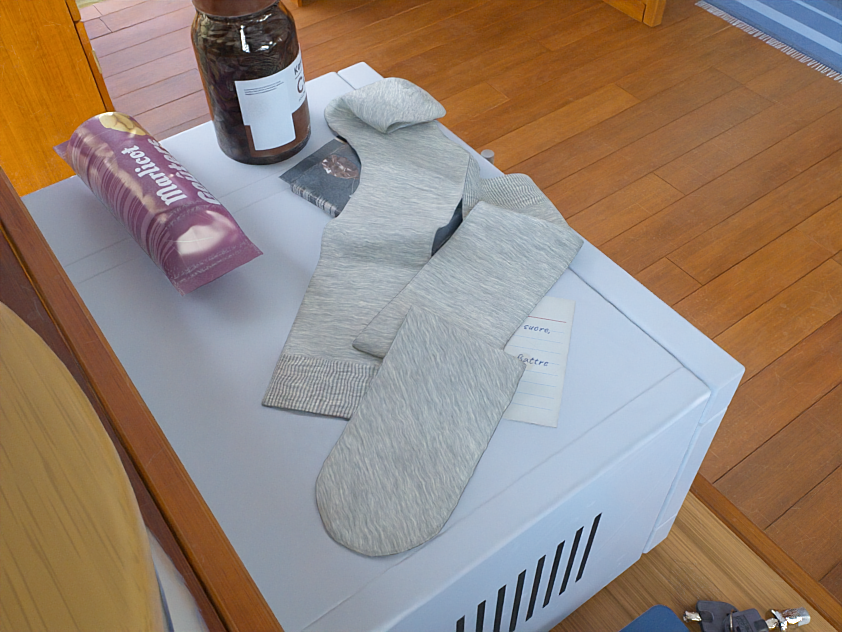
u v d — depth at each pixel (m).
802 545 1.660
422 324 0.515
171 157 0.581
